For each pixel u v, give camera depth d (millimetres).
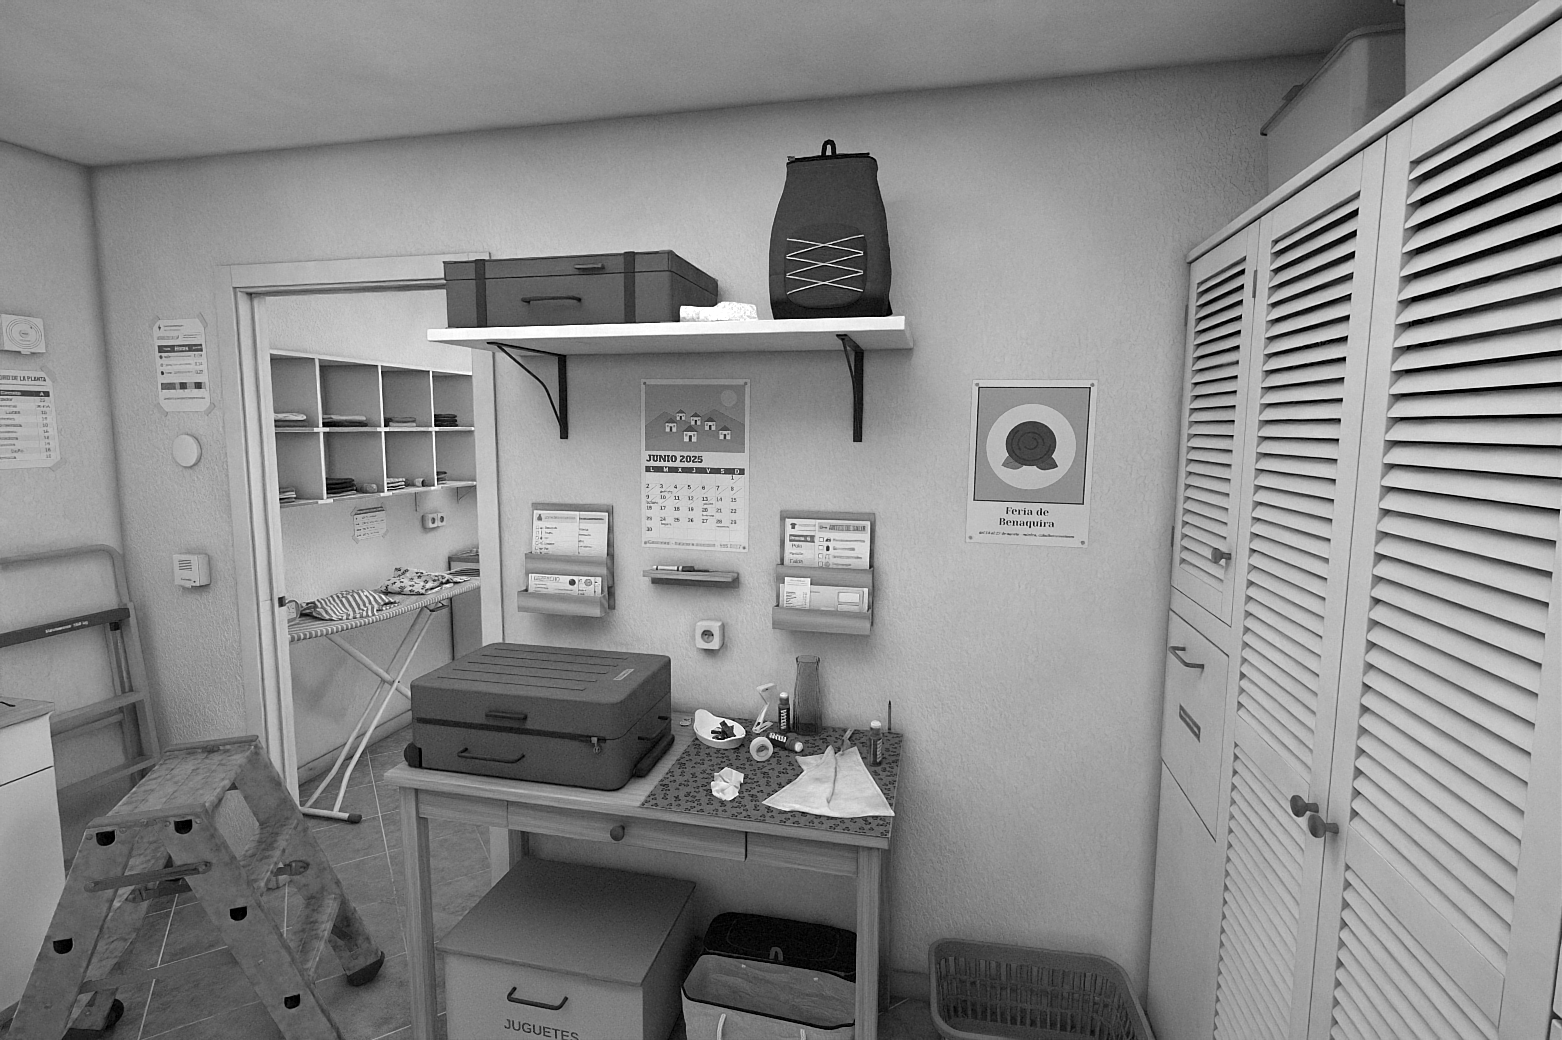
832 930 2043
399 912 2476
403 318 3913
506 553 2269
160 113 2034
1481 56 795
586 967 1793
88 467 2493
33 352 2323
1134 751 1920
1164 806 1856
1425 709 878
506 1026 1870
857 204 1682
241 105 1980
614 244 2092
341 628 2958
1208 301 1759
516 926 1938
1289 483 1243
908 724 2045
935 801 2051
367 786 3335
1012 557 1938
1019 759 1988
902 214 1912
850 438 2000
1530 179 1170
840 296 1690
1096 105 1787
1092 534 1889
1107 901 1975
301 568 3334
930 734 2034
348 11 1525
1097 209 1810
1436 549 878
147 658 2632
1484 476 806
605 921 1959
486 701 1745
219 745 1972
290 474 3098
